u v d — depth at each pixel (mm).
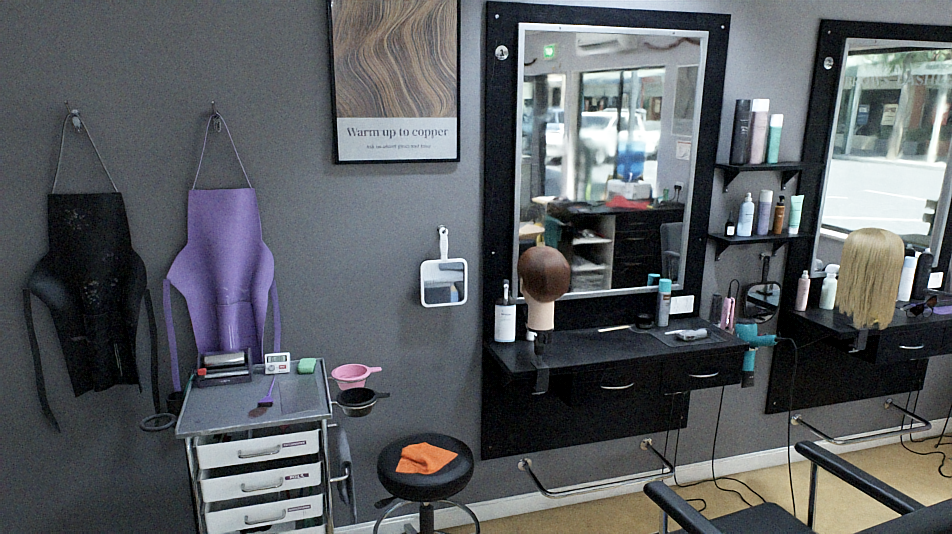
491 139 2313
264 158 2120
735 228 2754
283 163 2142
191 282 2132
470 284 2457
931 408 3440
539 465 2775
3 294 1998
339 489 2140
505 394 2610
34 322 2045
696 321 2734
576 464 2833
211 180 2090
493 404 2606
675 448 2979
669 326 2670
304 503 1963
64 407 2138
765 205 2653
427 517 2288
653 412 2862
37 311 2039
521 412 2655
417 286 2395
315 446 1925
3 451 2118
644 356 2359
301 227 2214
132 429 2223
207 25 1971
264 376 2129
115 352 2118
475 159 2334
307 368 2142
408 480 2108
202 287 2152
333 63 2090
